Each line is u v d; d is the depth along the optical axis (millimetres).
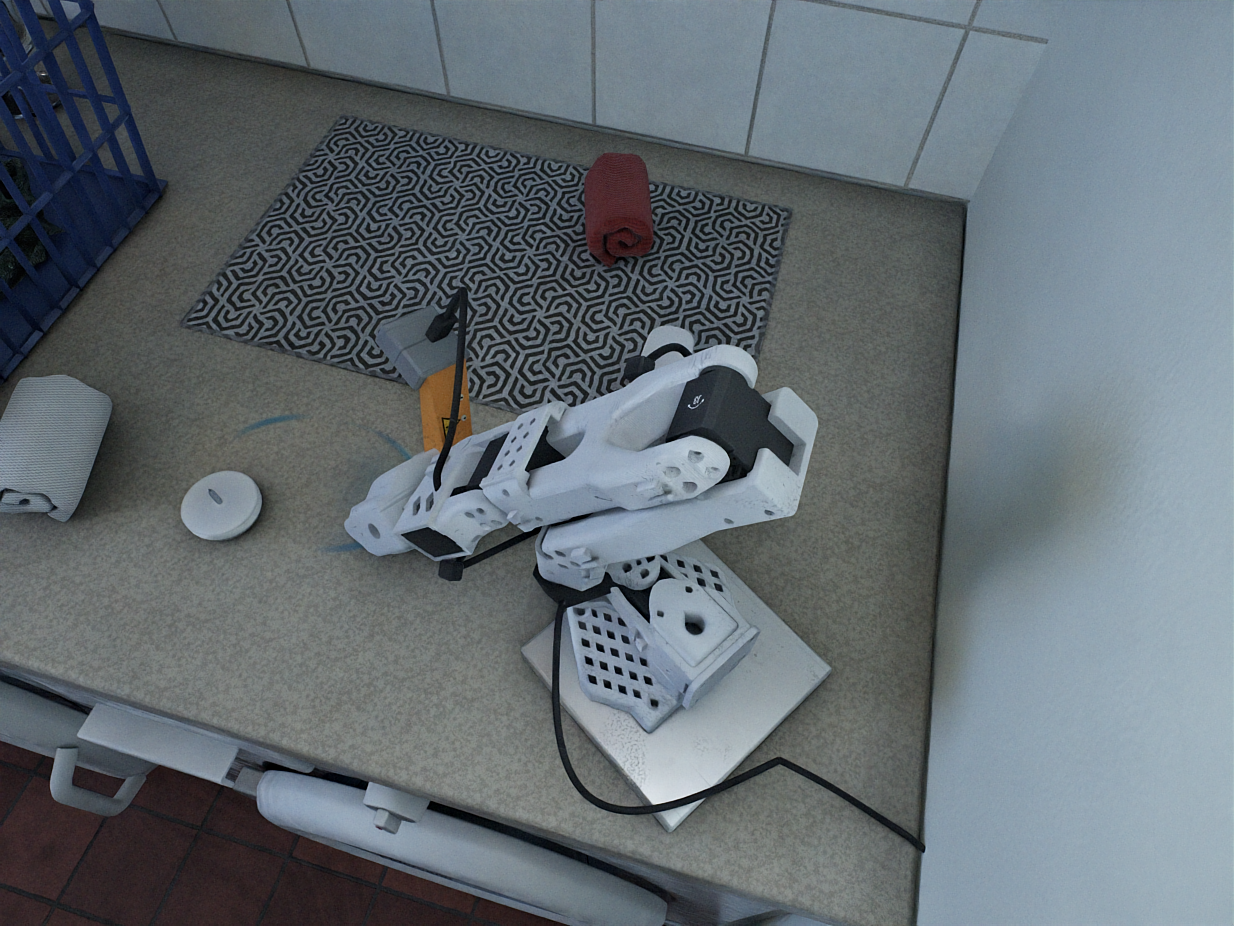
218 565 522
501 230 697
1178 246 331
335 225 694
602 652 464
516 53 736
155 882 1217
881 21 628
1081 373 395
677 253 689
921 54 640
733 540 544
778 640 490
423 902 1214
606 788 457
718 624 418
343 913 1203
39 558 521
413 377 421
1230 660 238
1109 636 308
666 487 298
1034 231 525
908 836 445
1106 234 407
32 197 660
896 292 674
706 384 302
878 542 547
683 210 719
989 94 651
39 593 508
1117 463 336
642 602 434
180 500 547
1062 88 542
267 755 587
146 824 1259
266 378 605
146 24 823
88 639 493
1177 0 392
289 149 748
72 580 513
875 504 563
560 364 620
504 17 710
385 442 577
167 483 554
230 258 669
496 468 369
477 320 639
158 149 742
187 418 583
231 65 815
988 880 358
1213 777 232
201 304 641
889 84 667
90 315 632
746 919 902
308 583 518
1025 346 487
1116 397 352
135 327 627
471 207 712
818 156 740
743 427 297
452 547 407
